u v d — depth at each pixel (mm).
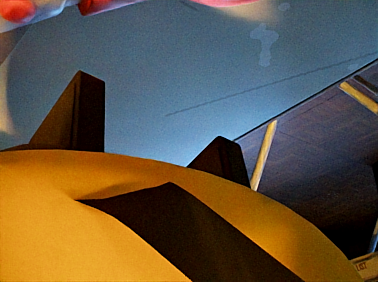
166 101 227
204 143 269
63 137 69
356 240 3482
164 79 211
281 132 1981
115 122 238
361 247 3459
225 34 189
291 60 209
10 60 188
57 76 200
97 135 67
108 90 213
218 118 246
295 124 1931
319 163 2307
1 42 178
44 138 77
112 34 182
